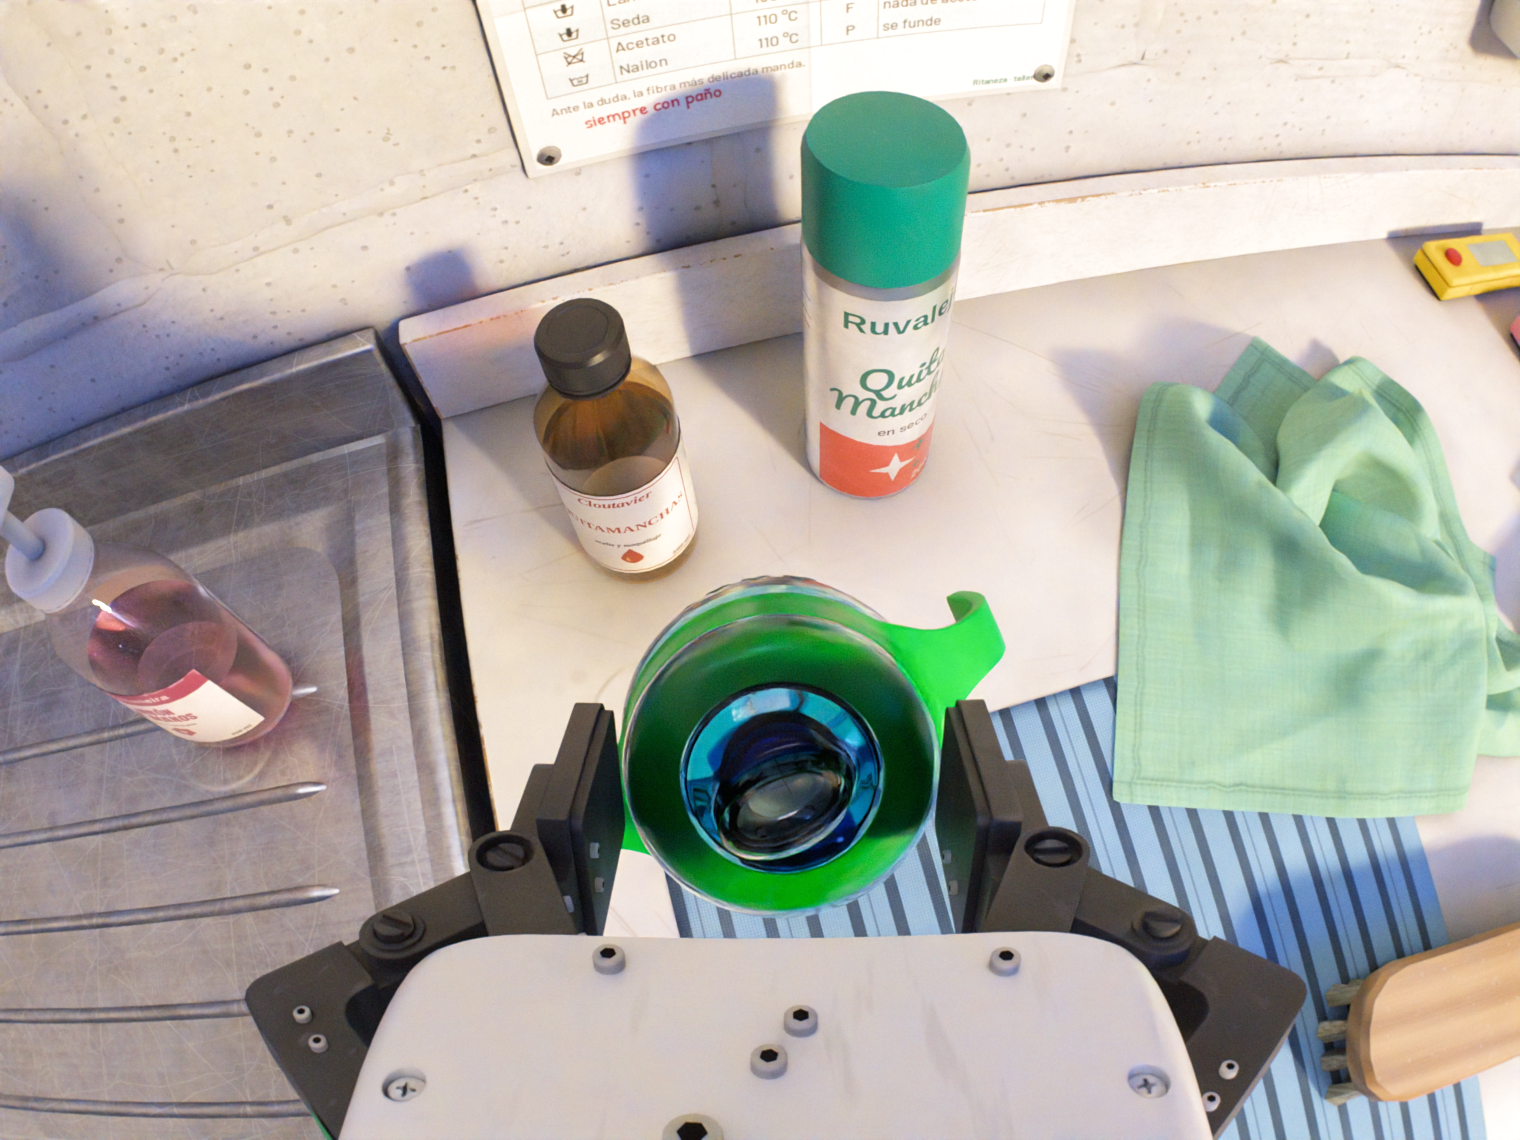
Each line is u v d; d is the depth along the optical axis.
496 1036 0.103
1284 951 0.316
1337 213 0.444
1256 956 0.125
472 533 0.424
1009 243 0.429
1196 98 0.382
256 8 0.257
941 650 0.218
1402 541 0.348
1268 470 0.387
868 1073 0.096
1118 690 0.370
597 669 0.392
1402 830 0.330
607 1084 0.096
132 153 0.288
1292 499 0.355
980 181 0.413
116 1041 0.334
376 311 0.402
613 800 0.187
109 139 0.279
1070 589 0.392
